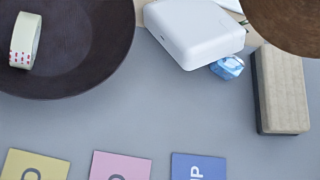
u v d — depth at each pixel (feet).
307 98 1.796
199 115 1.668
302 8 0.490
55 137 1.524
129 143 1.576
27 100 1.539
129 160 1.550
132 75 1.654
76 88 1.478
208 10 1.631
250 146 1.677
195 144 1.630
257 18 0.524
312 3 0.483
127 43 1.521
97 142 1.551
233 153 1.654
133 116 1.608
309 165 1.709
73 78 1.551
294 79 1.677
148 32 1.722
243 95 1.734
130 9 1.557
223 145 1.654
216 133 1.662
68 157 1.514
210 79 1.722
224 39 1.524
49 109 1.547
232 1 1.820
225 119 1.687
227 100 1.712
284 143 1.713
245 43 1.805
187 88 1.689
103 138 1.560
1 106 1.514
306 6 0.487
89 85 1.465
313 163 1.716
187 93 1.683
